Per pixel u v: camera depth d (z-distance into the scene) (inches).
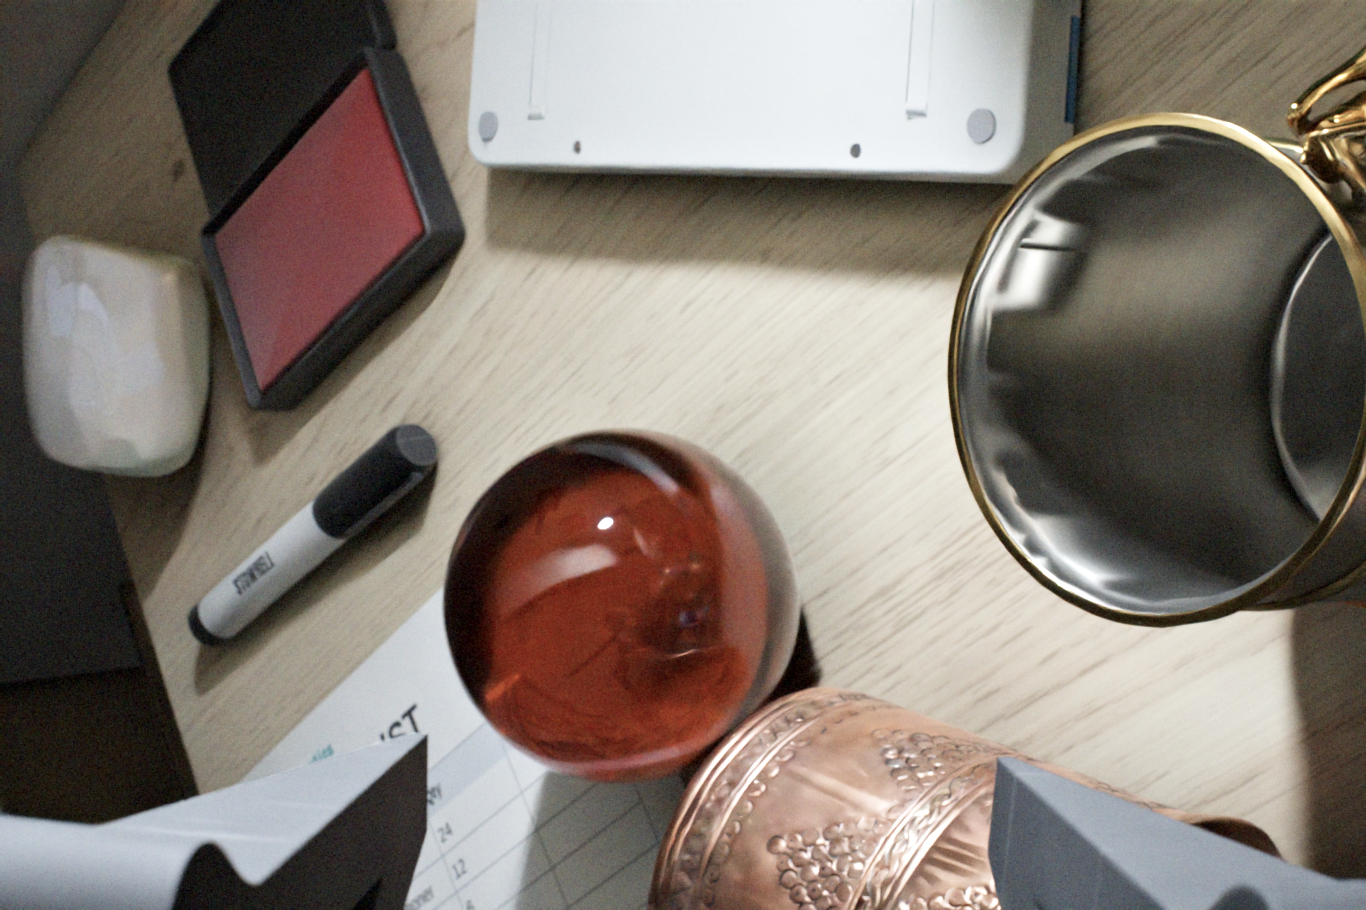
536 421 25.37
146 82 31.58
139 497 31.70
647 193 24.04
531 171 24.95
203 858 5.43
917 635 21.37
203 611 29.27
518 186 25.58
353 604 27.93
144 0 31.65
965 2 19.70
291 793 7.00
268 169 28.48
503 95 24.32
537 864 25.35
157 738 52.34
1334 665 18.12
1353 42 17.91
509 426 25.71
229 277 28.97
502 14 24.33
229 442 29.97
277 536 28.03
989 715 20.75
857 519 21.92
